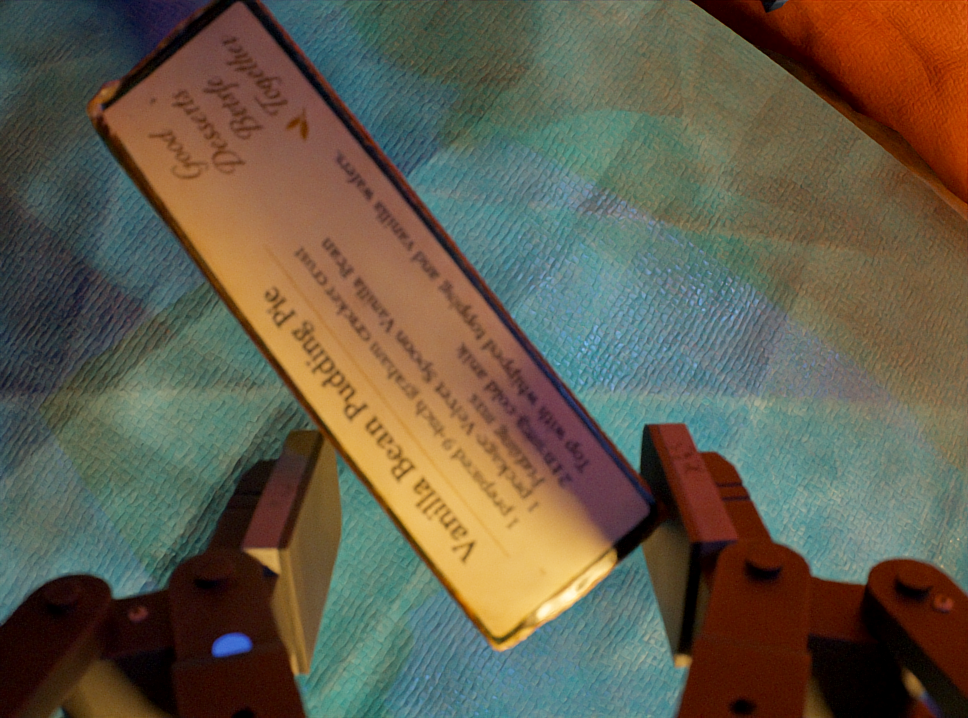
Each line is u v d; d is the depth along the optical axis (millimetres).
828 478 262
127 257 240
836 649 95
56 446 228
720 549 109
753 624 91
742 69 281
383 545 238
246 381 240
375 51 261
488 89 265
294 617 112
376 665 232
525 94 267
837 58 362
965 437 273
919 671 85
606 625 243
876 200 281
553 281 258
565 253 260
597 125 269
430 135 260
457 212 257
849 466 264
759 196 274
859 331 272
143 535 228
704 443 257
